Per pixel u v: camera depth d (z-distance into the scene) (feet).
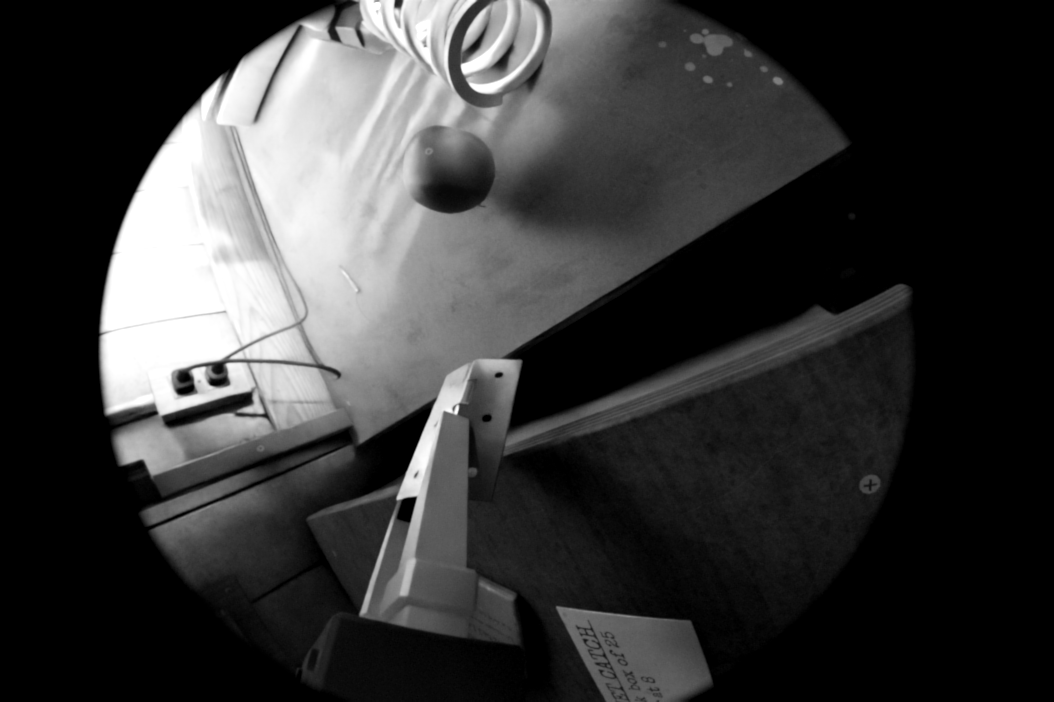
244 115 1.470
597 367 2.513
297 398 1.533
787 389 0.334
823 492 0.329
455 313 1.038
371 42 0.847
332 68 1.124
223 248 1.576
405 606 0.245
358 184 1.168
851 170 2.242
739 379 0.361
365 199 1.163
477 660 0.225
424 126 0.941
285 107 1.364
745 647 0.409
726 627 0.423
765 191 0.547
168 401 1.189
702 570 0.429
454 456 0.424
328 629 0.204
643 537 0.472
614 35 0.609
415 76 0.917
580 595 0.568
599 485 0.495
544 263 0.829
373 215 1.156
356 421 1.557
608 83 0.645
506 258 0.888
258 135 1.569
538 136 0.760
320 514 1.248
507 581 0.674
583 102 0.684
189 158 1.603
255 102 1.439
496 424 0.509
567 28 0.655
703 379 0.421
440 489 0.367
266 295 1.637
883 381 0.279
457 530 0.330
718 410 0.380
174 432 1.268
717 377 0.395
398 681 0.193
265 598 1.219
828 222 2.496
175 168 1.683
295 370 1.582
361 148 1.118
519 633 0.665
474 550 0.711
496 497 0.629
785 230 2.703
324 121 1.212
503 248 0.886
